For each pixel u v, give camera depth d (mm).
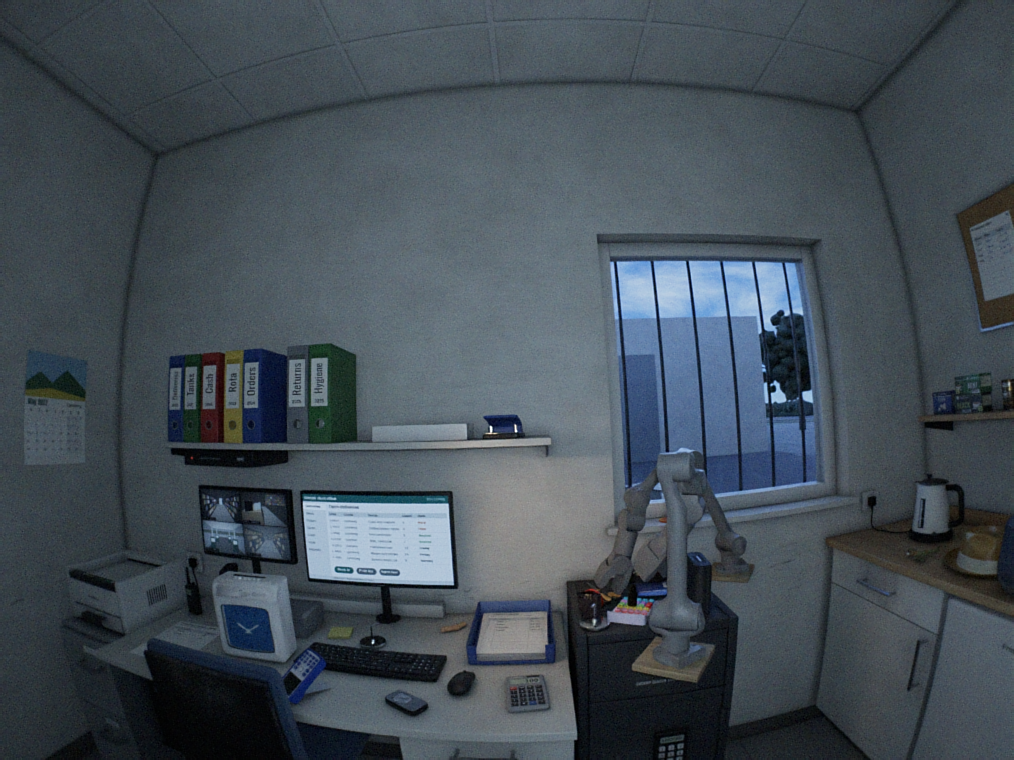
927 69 1158
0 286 938
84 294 1390
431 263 1638
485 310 1614
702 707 1027
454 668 1092
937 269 1396
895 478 1506
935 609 876
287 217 1678
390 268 1640
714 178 1658
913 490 1497
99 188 1401
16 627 825
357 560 1388
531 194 1661
